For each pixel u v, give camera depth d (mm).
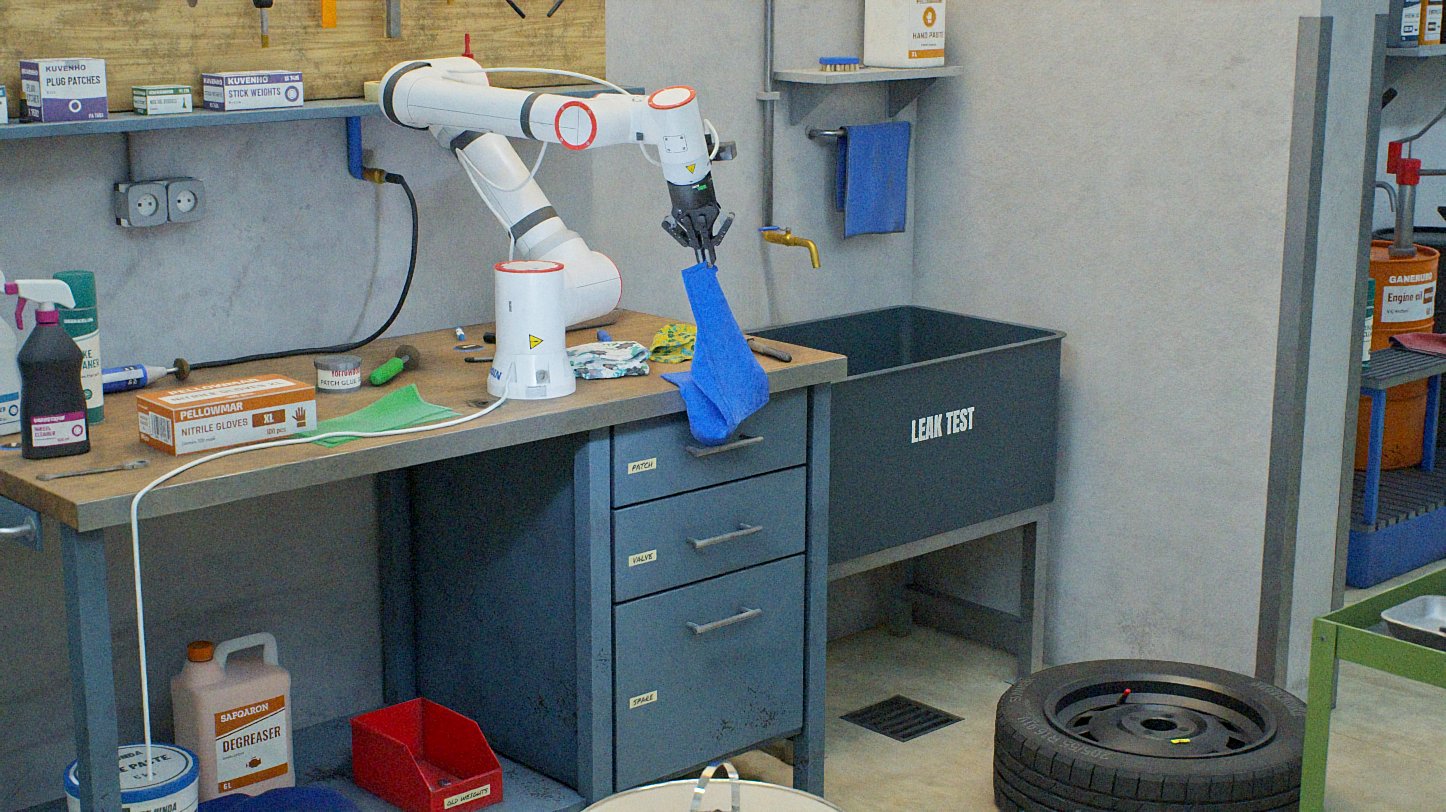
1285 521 4279
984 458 4420
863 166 4651
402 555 3978
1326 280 4232
